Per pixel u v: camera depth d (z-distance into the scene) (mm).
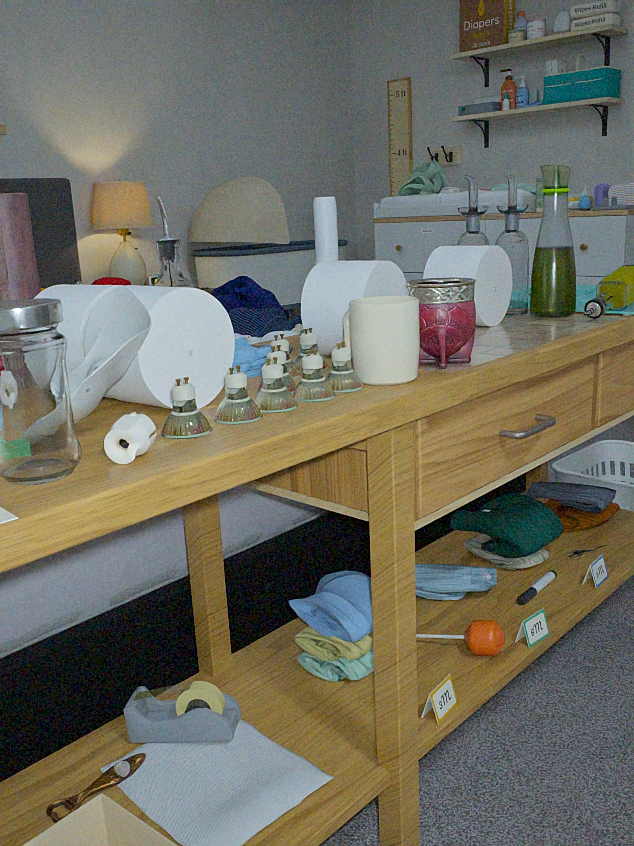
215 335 886
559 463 2216
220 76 3932
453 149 4230
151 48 3631
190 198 3906
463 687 1211
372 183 4658
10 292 1260
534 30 3664
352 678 1229
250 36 4030
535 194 3645
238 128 4059
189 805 992
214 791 1018
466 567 1529
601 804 1291
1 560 571
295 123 4337
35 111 3281
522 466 1170
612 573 1550
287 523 1556
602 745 1430
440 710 1137
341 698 1200
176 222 3867
